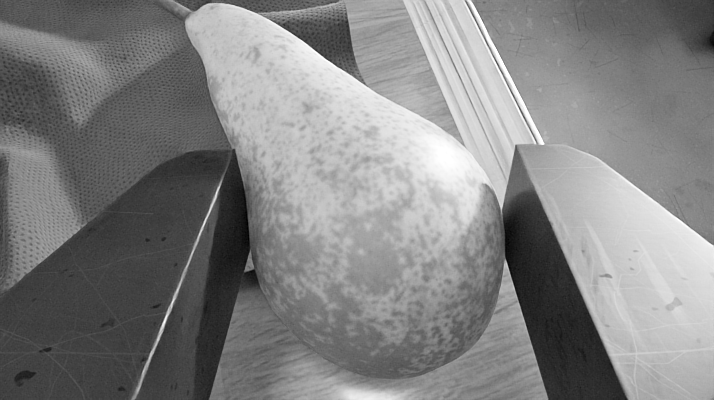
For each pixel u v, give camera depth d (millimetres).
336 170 89
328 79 101
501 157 206
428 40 234
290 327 98
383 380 167
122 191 197
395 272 85
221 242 92
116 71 222
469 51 231
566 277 73
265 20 109
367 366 96
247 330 175
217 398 165
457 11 242
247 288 182
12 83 203
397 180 87
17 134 204
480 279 92
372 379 167
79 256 78
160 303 69
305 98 98
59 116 208
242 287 182
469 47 232
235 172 102
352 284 86
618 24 1446
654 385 57
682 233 77
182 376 72
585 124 1296
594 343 64
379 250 84
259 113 100
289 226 90
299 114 97
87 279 74
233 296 99
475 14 242
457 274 89
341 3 217
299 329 95
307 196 89
